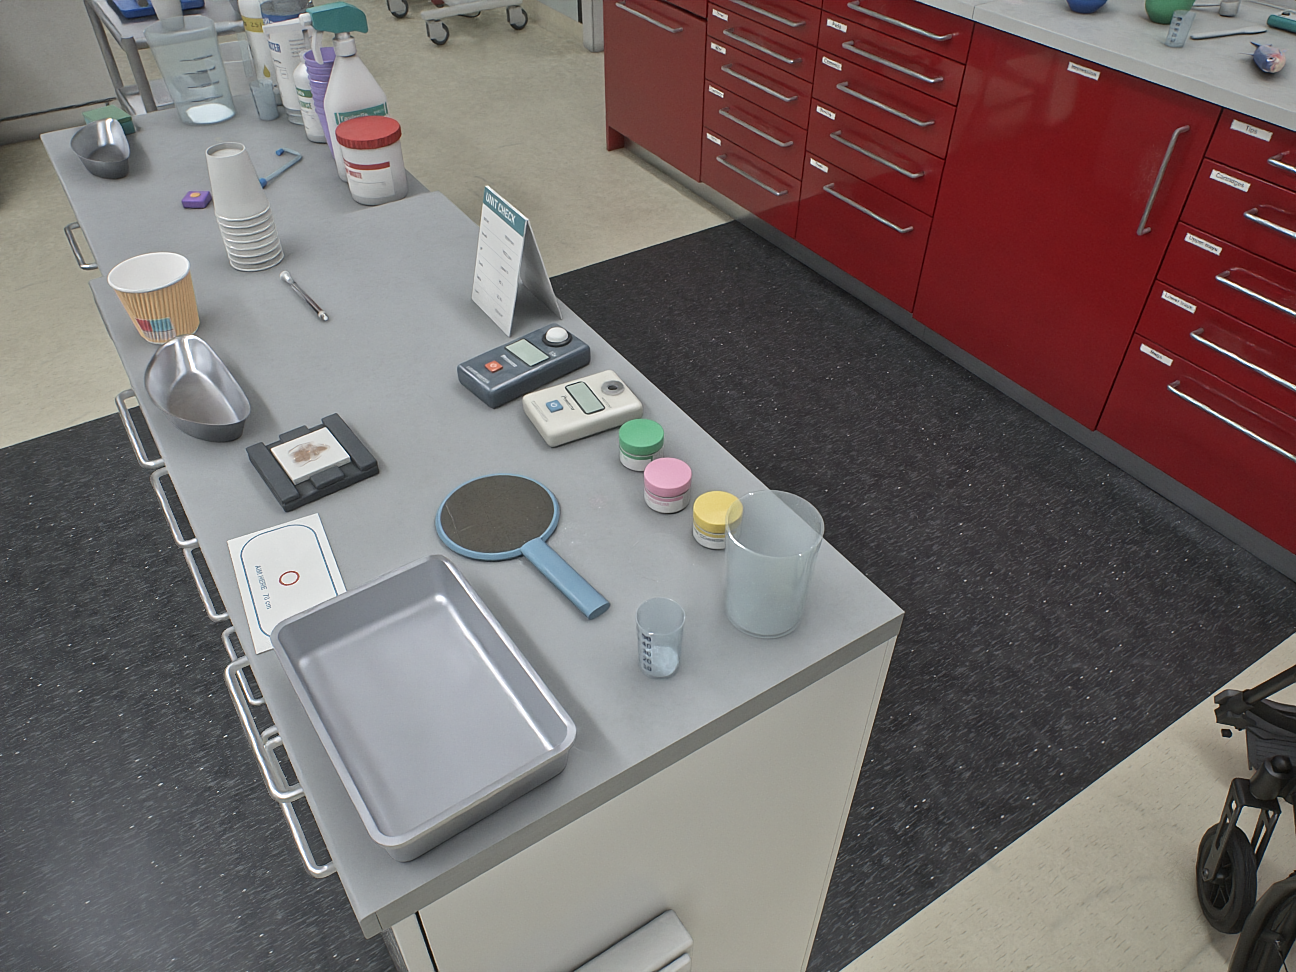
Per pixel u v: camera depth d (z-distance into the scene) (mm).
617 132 3702
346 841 690
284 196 1506
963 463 2353
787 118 2790
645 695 784
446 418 1056
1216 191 1837
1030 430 2449
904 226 2554
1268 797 1408
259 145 1652
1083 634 1957
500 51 4595
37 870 1586
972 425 2464
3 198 3425
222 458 1005
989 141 2231
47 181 3529
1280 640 1946
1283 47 1915
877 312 2866
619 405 1034
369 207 1478
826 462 2356
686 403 2533
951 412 2505
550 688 789
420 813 703
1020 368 2396
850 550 2133
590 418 1019
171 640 1944
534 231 3244
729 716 778
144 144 1654
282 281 1274
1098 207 2058
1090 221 2086
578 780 727
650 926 924
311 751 745
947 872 1585
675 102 3231
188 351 1115
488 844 689
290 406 1072
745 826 930
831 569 889
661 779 776
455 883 690
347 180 1533
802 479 2309
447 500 946
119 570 2086
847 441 2416
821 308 2883
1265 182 1758
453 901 703
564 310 1221
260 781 1708
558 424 1010
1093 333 2181
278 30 1537
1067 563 2104
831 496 2264
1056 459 2365
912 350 2717
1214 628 1969
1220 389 1974
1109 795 1689
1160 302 2016
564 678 797
